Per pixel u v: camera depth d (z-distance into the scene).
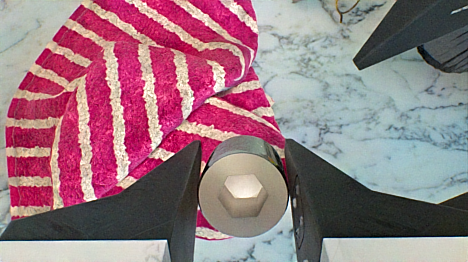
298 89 0.379
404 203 0.084
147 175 0.104
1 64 0.389
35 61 0.385
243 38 0.373
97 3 0.395
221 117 0.307
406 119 0.371
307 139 0.369
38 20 0.398
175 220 0.081
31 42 0.393
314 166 0.106
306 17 0.394
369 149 0.366
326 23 0.392
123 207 0.086
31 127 0.363
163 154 0.307
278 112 0.374
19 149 0.364
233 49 0.333
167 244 0.073
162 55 0.316
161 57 0.314
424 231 0.075
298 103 0.376
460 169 0.361
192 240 0.107
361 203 0.085
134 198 0.090
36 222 0.081
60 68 0.378
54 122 0.338
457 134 0.367
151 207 0.086
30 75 0.382
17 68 0.388
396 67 0.381
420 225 0.077
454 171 0.360
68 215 0.083
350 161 0.364
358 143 0.367
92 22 0.391
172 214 0.082
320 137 0.369
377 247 0.069
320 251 0.074
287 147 0.125
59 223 0.081
